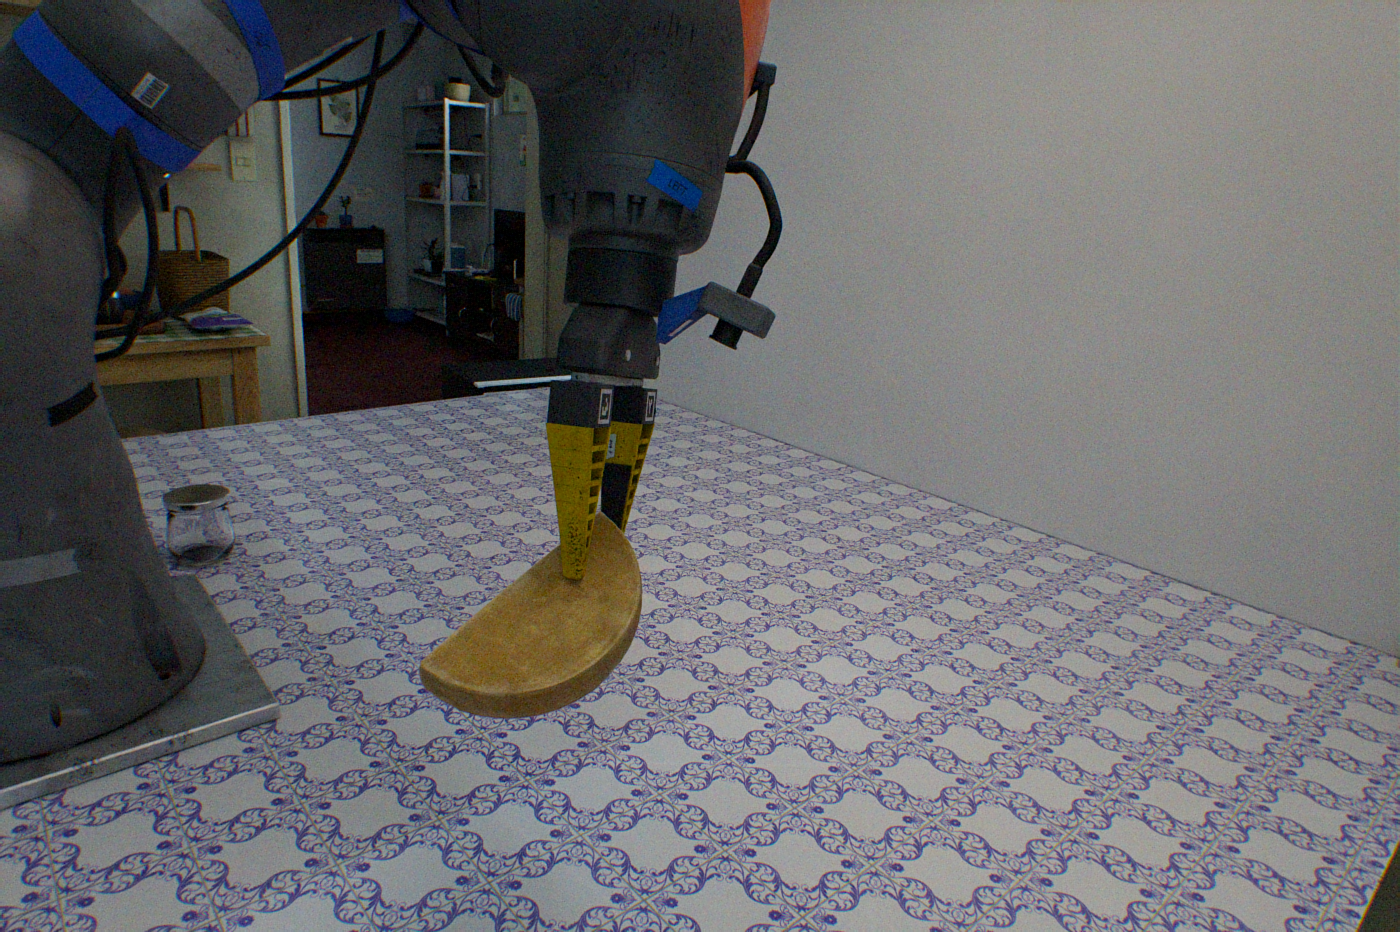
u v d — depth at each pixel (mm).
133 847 564
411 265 6994
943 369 1306
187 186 2584
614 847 593
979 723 762
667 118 431
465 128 6268
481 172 6487
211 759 653
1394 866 1025
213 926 510
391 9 710
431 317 6699
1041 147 1140
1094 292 1116
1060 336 1159
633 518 1184
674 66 422
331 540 1052
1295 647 933
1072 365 1153
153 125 619
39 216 559
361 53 6316
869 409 1425
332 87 727
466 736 702
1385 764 737
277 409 2929
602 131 430
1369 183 884
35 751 617
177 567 956
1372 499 921
